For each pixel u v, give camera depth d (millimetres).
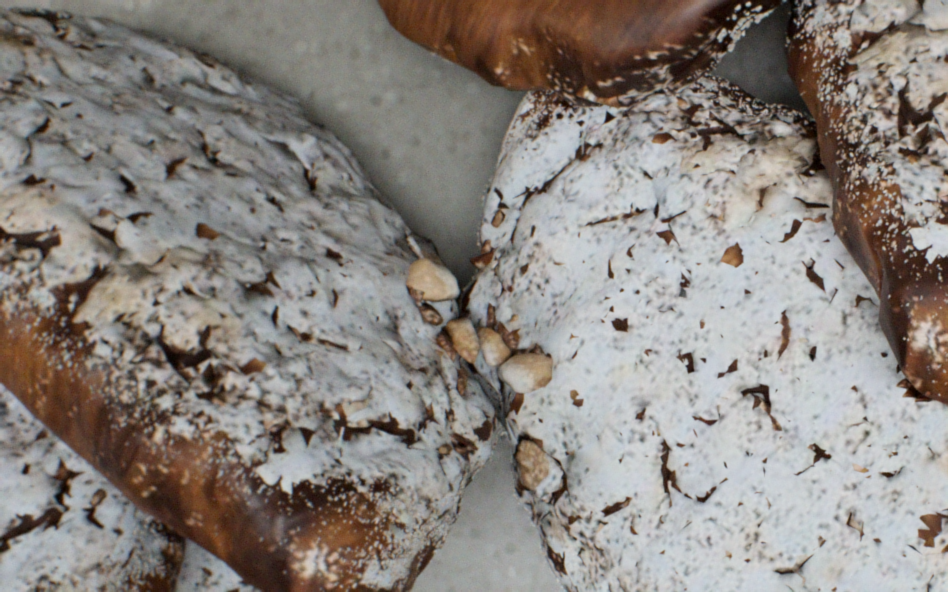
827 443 359
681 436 369
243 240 356
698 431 368
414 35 390
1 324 335
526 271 388
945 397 328
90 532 352
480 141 442
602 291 376
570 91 380
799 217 367
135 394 330
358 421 347
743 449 364
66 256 335
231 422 329
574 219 384
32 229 336
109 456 334
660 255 373
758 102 393
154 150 361
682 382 368
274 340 344
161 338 334
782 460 361
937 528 356
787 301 364
